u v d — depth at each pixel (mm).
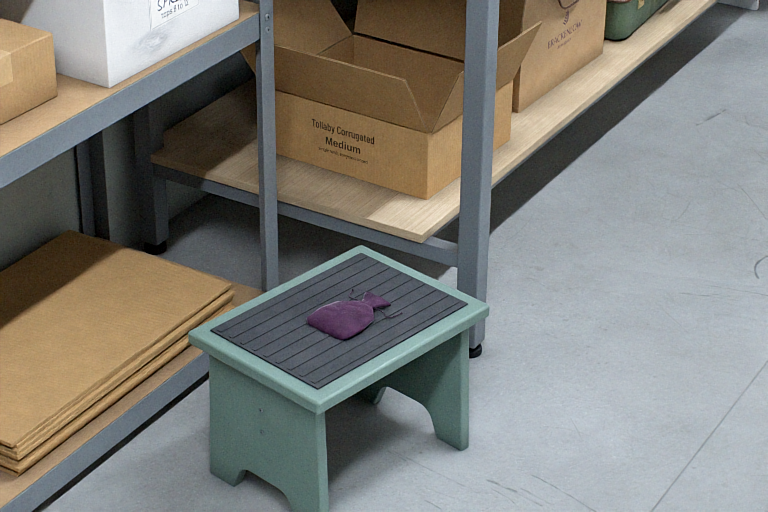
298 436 2663
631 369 3141
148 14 2678
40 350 2915
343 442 2943
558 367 3144
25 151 2488
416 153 3181
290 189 3243
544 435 2966
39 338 2947
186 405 3030
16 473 2723
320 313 2750
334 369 2636
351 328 2715
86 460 2818
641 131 3973
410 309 2788
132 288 3089
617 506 2803
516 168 3430
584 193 3714
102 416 2869
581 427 2987
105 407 2872
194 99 3560
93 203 3347
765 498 2824
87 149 3288
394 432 2969
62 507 2785
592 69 3723
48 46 2571
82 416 2827
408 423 2992
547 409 3032
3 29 2579
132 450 2917
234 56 3643
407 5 3457
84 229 3345
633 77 4226
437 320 2761
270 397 2677
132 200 3469
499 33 3364
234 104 3555
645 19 3933
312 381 2608
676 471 2883
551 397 3063
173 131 3446
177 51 2766
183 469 2874
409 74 3496
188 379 3017
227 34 2844
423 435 2963
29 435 2722
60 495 2811
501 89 3339
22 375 2851
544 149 3889
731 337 3235
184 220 3594
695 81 4211
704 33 4465
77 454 2792
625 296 3356
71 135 2568
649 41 3856
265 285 3204
